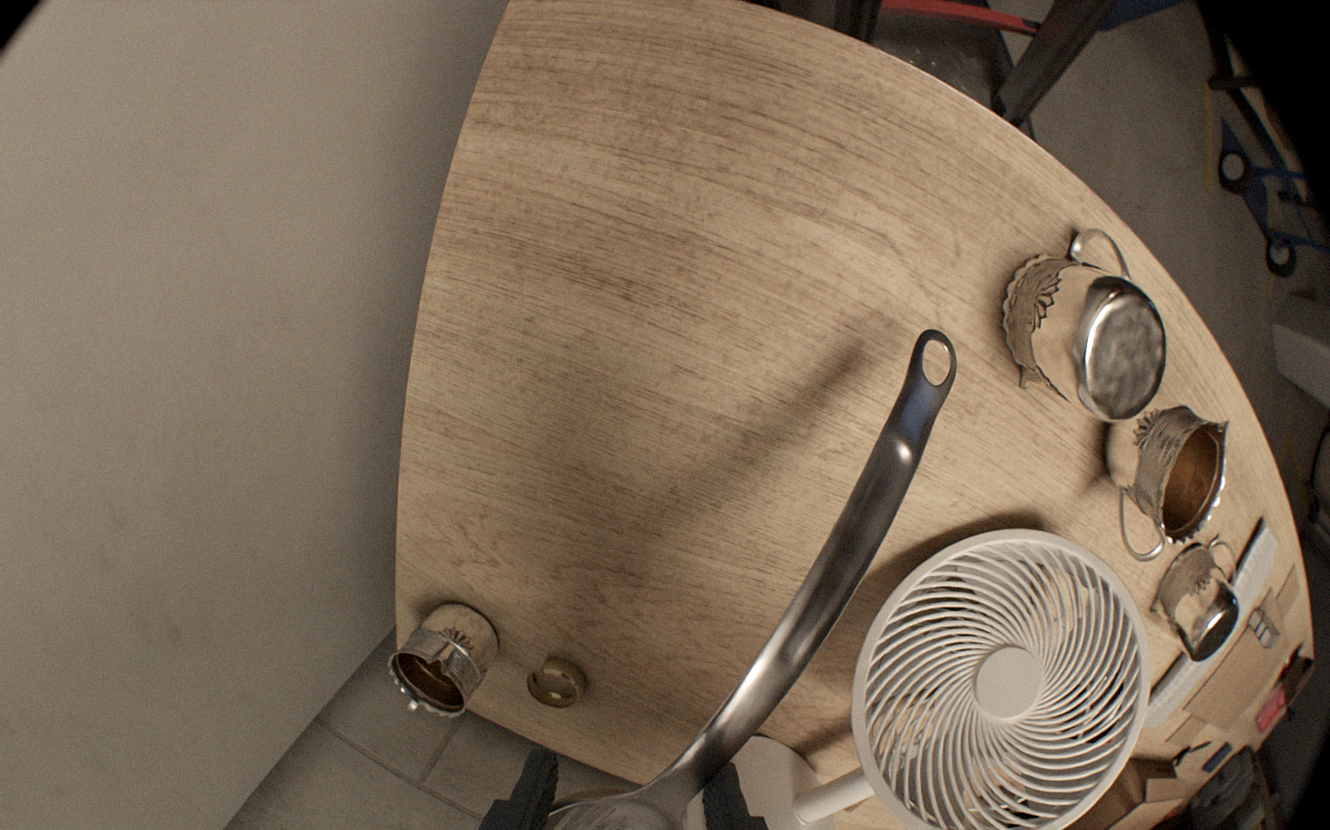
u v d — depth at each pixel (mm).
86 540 132
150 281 133
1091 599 176
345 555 417
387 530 486
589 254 260
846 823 449
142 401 155
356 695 482
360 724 453
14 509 80
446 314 300
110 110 59
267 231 192
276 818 312
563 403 307
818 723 376
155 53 60
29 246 54
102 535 144
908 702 222
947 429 244
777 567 317
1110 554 231
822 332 244
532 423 319
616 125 221
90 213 80
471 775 454
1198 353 143
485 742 497
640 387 288
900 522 278
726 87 196
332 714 447
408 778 422
